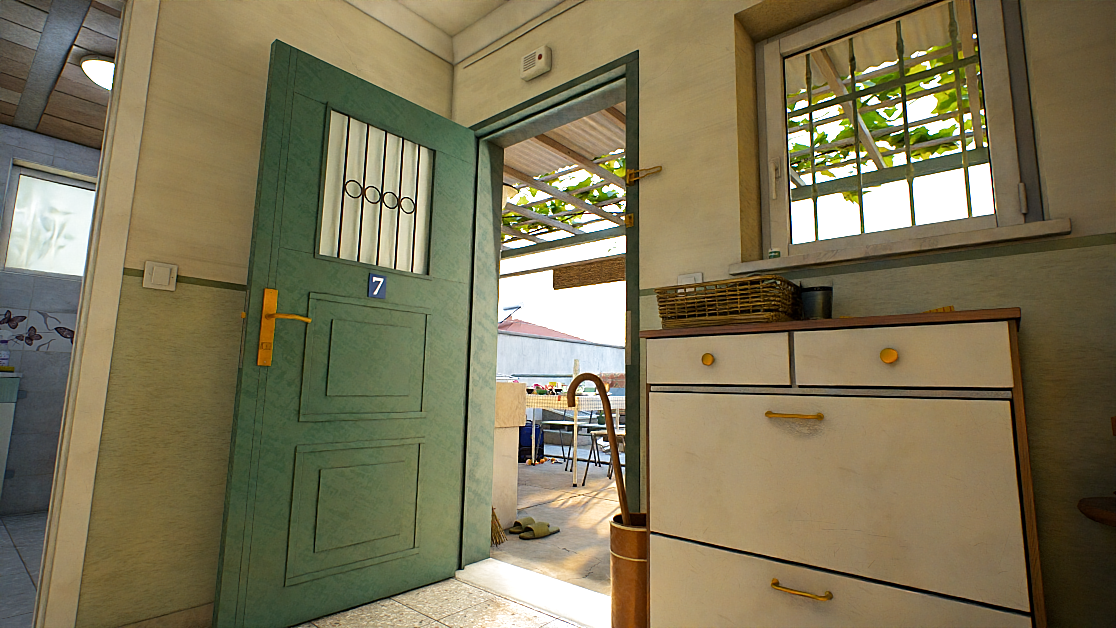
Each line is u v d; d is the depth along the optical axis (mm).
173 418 1716
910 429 1065
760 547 1223
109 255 1617
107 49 2485
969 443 1002
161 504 1675
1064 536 1107
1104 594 1061
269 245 1811
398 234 2213
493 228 2699
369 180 2133
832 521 1135
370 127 2155
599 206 5662
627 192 1934
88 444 1547
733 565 1258
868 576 1081
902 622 1036
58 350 3339
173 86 1785
